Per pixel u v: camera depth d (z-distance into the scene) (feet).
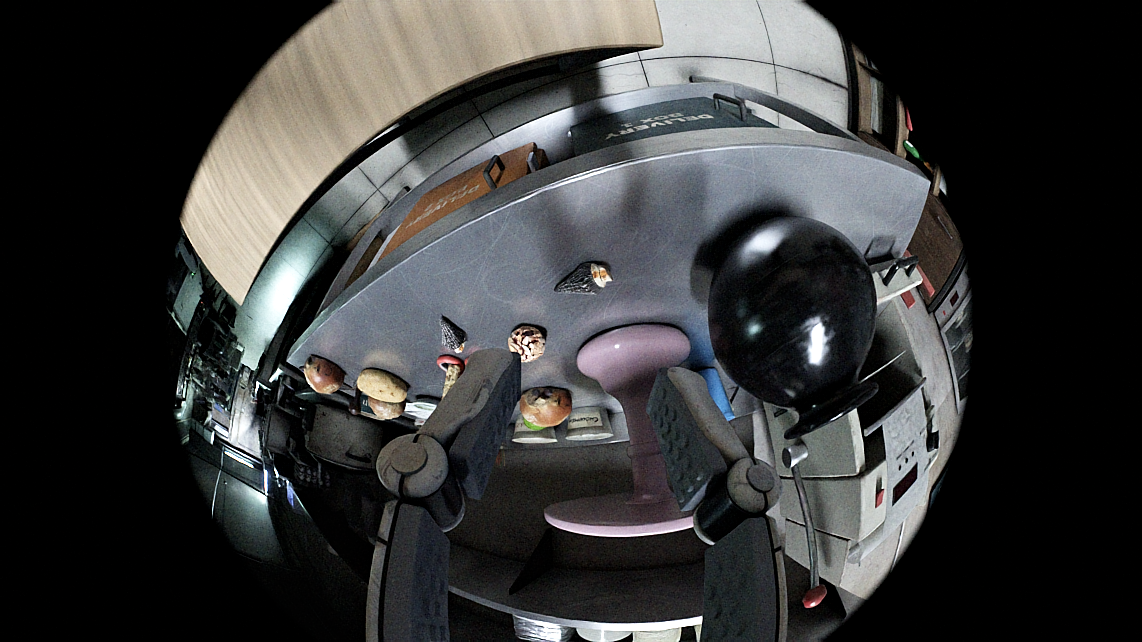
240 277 0.336
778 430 1.154
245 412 8.763
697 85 1.175
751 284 0.364
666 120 1.074
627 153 0.420
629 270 0.650
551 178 0.461
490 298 0.725
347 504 2.369
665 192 0.447
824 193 0.351
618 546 1.499
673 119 1.057
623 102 1.424
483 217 0.488
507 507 1.977
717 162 0.370
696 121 0.963
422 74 0.177
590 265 0.604
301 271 3.488
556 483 1.978
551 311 0.796
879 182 0.211
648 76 1.697
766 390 0.388
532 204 0.472
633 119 1.243
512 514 1.925
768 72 1.135
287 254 2.953
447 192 1.649
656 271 0.653
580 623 0.662
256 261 0.330
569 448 2.116
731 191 0.423
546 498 1.927
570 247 0.578
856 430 0.444
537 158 1.618
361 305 0.697
